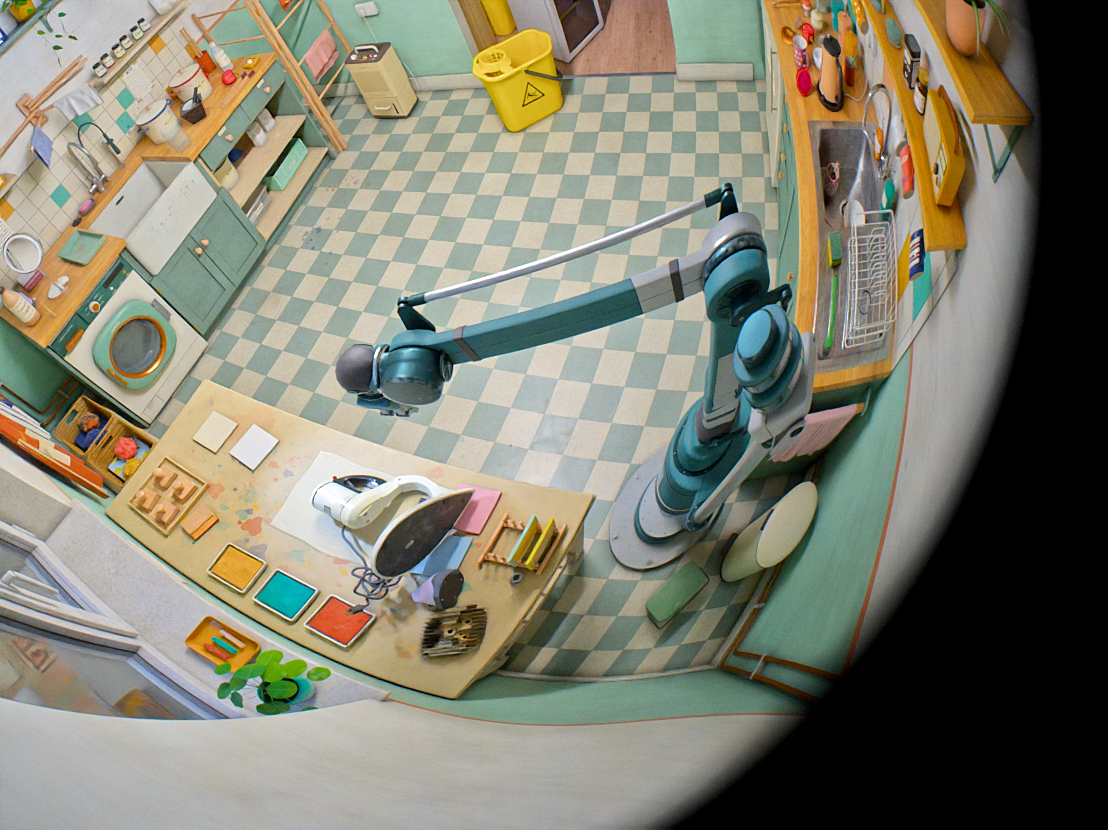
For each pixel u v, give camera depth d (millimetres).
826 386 481
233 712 663
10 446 1745
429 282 2841
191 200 3238
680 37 2456
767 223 1651
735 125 2133
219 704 695
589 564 1241
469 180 3200
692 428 794
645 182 2386
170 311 3180
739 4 1993
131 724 281
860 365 359
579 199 2611
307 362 2890
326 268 3341
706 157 2181
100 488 1834
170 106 3879
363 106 4371
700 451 729
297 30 4403
